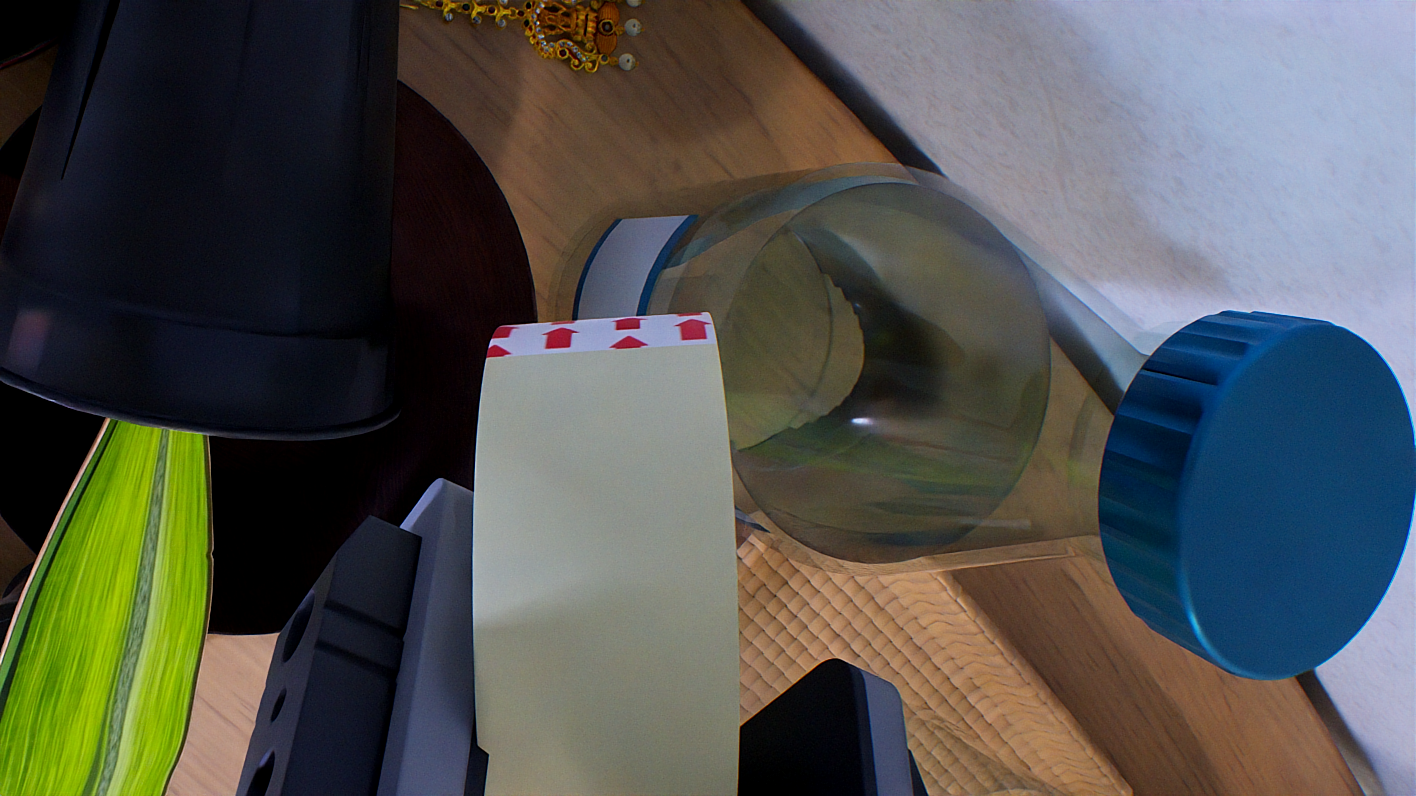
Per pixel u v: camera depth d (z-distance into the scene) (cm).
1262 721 39.2
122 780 36.6
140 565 33.8
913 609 38.7
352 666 9.1
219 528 39.4
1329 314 22.6
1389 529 9.5
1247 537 9.7
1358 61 15.7
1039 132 29.5
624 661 8.1
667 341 9.3
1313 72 17.2
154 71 25.5
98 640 34.0
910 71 33.4
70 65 26.9
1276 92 18.8
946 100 32.9
